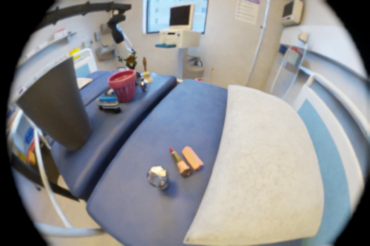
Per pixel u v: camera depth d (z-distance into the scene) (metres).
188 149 0.300
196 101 0.504
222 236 0.112
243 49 1.296
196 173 0.284
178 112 0.442
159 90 0.566
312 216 0.078
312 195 0.106
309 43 0.330
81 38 0.951
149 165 0.285
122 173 0.255
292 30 0.505
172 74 2.062
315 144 0.283
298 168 0.150
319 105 0.282
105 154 0.304
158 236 0.161
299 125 0.239
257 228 0.106
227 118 0.334
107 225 0.146
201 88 0.596
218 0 0.829
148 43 1.673
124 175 0.252
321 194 0.100
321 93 0.350
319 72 0.342
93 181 0.248
